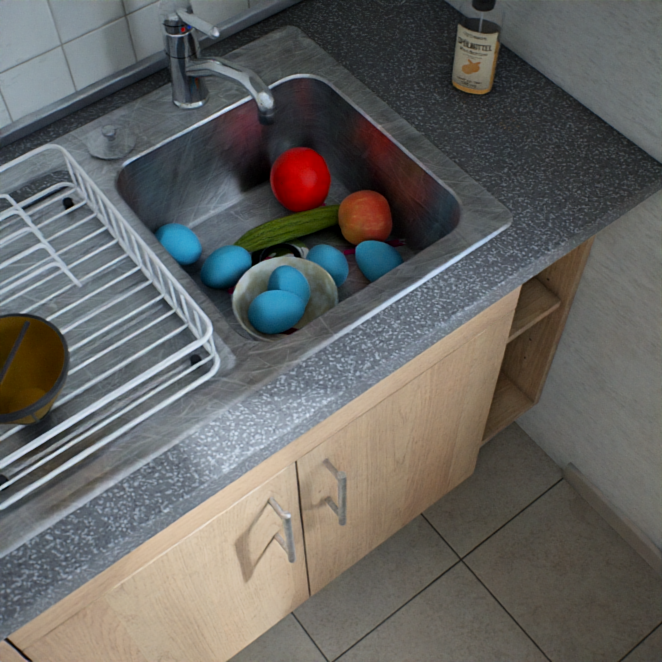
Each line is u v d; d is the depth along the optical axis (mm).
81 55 1308
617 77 1271
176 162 1348
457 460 1710
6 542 982
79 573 972
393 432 1398
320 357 1111
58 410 1078
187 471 1030
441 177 1268
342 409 1220
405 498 1664
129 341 1131
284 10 1472
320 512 1432
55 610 1085
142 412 1076
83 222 1236
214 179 1419
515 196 1251
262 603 1552
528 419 2016
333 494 1415
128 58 1363
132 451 1041
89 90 1341
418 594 1859
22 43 1235
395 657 1791
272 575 1488
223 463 1035
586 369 1722
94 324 1145
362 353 1114
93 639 1211
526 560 1896
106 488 1019
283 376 1097
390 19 1458
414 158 1290
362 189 1446
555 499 1969
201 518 1170
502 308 1339
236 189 1464
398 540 1922
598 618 1830
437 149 1296
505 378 1941
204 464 1035
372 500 1553
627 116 1294
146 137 1314
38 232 1194
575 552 1905
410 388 1322
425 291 1164
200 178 1399
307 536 1469
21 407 1058
